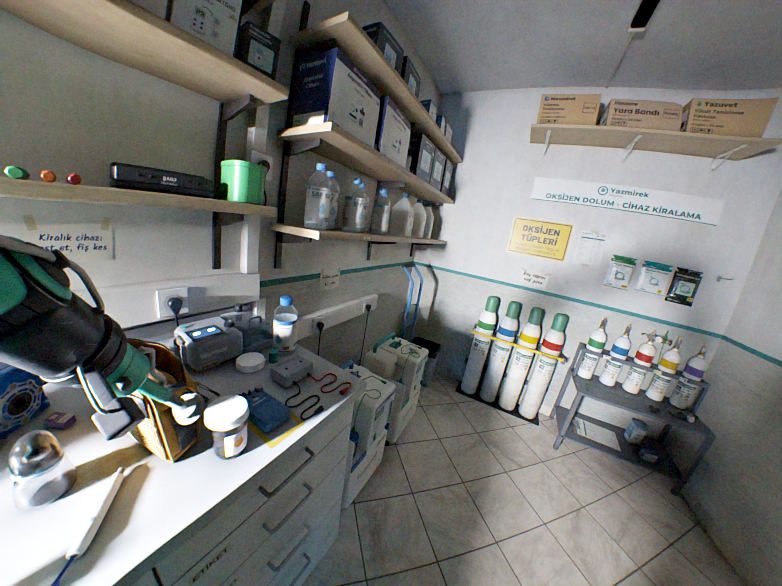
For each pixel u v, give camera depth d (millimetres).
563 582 829
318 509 677
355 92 852
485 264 2054
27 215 395
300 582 681
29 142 373
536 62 1422
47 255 128
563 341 1713
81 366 154
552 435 1710
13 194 265
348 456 920
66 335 142
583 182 1625
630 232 1531
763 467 891
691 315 1396
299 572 606
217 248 794
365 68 917
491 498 1202
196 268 760
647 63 1161
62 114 401
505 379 2078
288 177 982
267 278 1016
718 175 1237
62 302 139
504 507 1157
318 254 1250
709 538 993
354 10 1005
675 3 811
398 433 1434
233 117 676
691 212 1331
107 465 321
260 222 926
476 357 2014
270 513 483
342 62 759
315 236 825
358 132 926
